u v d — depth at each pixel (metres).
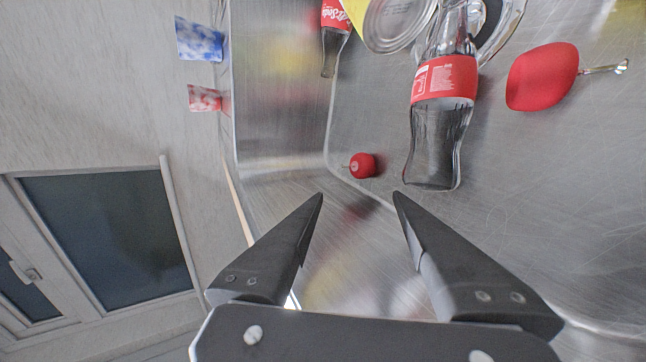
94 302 0.914
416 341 0.051
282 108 0.307
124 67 0.508
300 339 0.056
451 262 0.081
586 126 0.105
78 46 0.446
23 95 0.435
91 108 0.510
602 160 0.102
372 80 0.251
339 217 0.231
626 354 0.092
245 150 0.313
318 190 0.295
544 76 0.096
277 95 0.294
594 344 0.103
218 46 0.348
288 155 0.348
